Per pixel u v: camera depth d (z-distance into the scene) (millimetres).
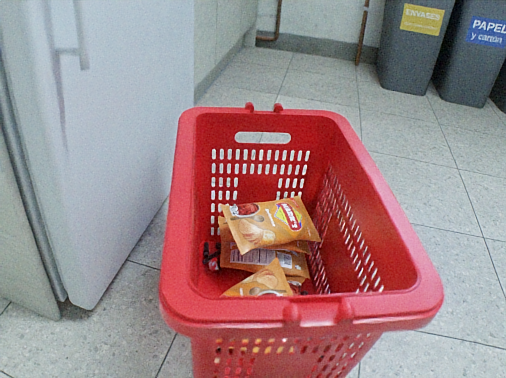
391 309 350
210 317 356
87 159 558
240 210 717
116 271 729
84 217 580
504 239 822
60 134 484
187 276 398
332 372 490
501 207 925
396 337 633
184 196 512
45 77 433
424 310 346
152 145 783
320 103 1482
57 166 493
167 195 934
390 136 1265
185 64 874
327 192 722
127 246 758
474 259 776
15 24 390
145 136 741
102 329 676
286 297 371
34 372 594
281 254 757
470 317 649
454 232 856
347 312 341
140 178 757
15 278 650
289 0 1895
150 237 881
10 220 549
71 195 535
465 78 1440
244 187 794
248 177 782
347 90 1599
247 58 1928
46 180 505
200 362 477
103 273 676
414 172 1081
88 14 485
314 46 1974
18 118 466
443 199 967
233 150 754
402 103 1501
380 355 606
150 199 829
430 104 1502
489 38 1315
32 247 581
